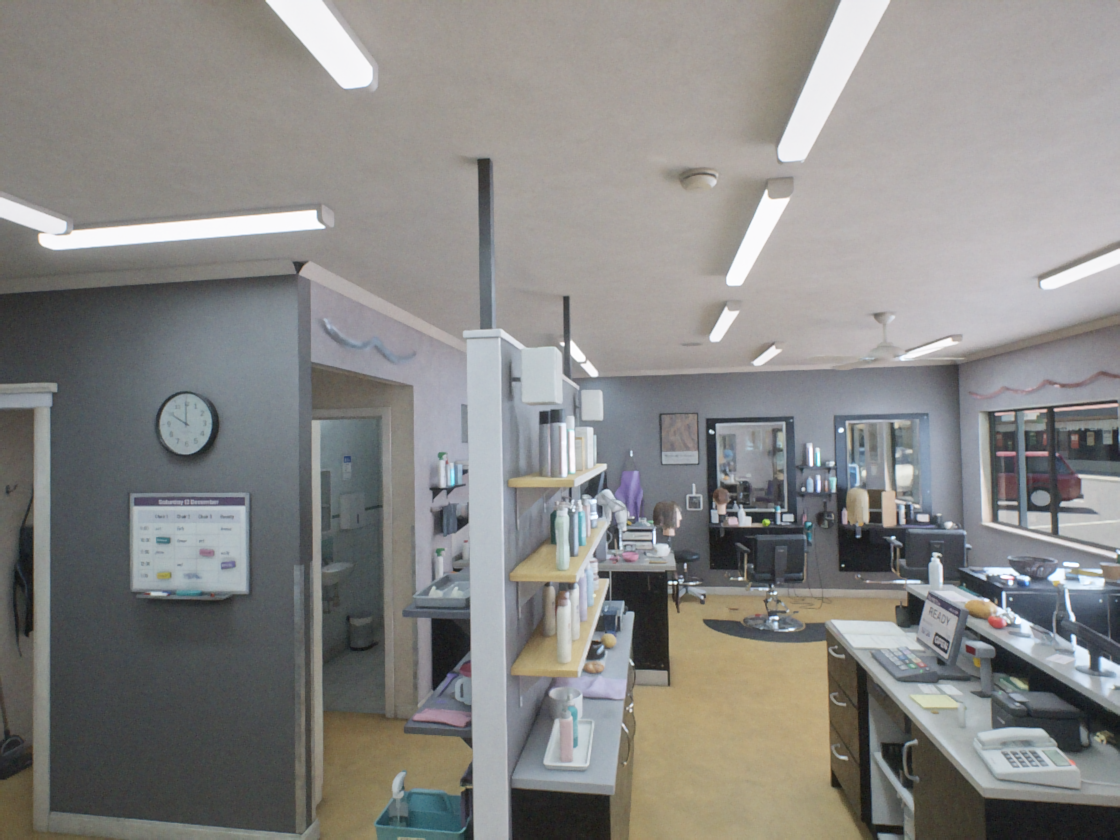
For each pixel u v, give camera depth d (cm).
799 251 284.3
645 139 176.2
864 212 236.5
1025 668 251.0
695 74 145.3
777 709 419.1
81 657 299.4
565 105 157.6
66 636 301.0
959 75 147.7
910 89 153.2
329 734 394.6
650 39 132.3
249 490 286.8
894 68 144.4
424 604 187.0
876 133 175.1
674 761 353.6
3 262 279.0
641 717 410.7
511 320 431.4
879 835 275.6
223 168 189.5
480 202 185.7
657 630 464.4
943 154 189.0
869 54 138.9
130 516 294.9
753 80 148.2
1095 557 485.4
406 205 221.3
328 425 540.7
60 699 300.8
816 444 718.5
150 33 127.5
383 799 320.9
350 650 556.5
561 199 218.5
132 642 295.0
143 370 297.2
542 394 186.4
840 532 710.5
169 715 291.0
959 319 458.2
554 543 235.9
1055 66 144.7
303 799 280.3
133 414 297.6
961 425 691.4
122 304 299.9
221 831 284.3
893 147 183.8
